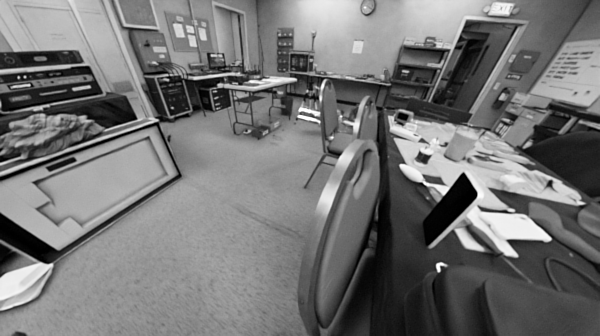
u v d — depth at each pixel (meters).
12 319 0.575
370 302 0.435
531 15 2.207
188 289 0.790
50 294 0.680
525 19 2.261
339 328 0.386
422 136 0.820
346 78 3.391
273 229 1.137
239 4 3.503
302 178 1.632
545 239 0.314
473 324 0.126
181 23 2.581
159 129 1.251
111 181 1.070
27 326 0.569
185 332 0.647
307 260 0.214
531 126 2.164
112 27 1.867
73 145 0.820
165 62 2.389
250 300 0.776
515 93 2.777
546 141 0.725
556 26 2.131
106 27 3.320
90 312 0.653
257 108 3.631
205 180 1.527
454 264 0.282
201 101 3.257
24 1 2.222
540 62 2.418
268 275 0.883
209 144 2.129
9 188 0.633
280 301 0.781
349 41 3.595
